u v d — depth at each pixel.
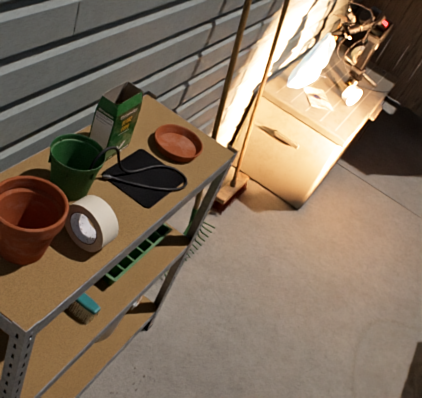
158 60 1.764
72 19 1.247
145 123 1.670
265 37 2.670
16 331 1.063
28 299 1.112
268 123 3.088
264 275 2.796
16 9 1.088
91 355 2.004
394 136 4.388
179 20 1.720
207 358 2.332
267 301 2.678
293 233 3.108
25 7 1.106
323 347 2.595
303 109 2.980
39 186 1.168
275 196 3.294
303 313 2.704
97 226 1.182
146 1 1.478
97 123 1.414
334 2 3.453
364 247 3.242
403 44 4.144
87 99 1.524
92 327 1.602
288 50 3.173
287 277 2.843
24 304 1.101
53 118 1.432
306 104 3.033
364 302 2.909
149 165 1.531
